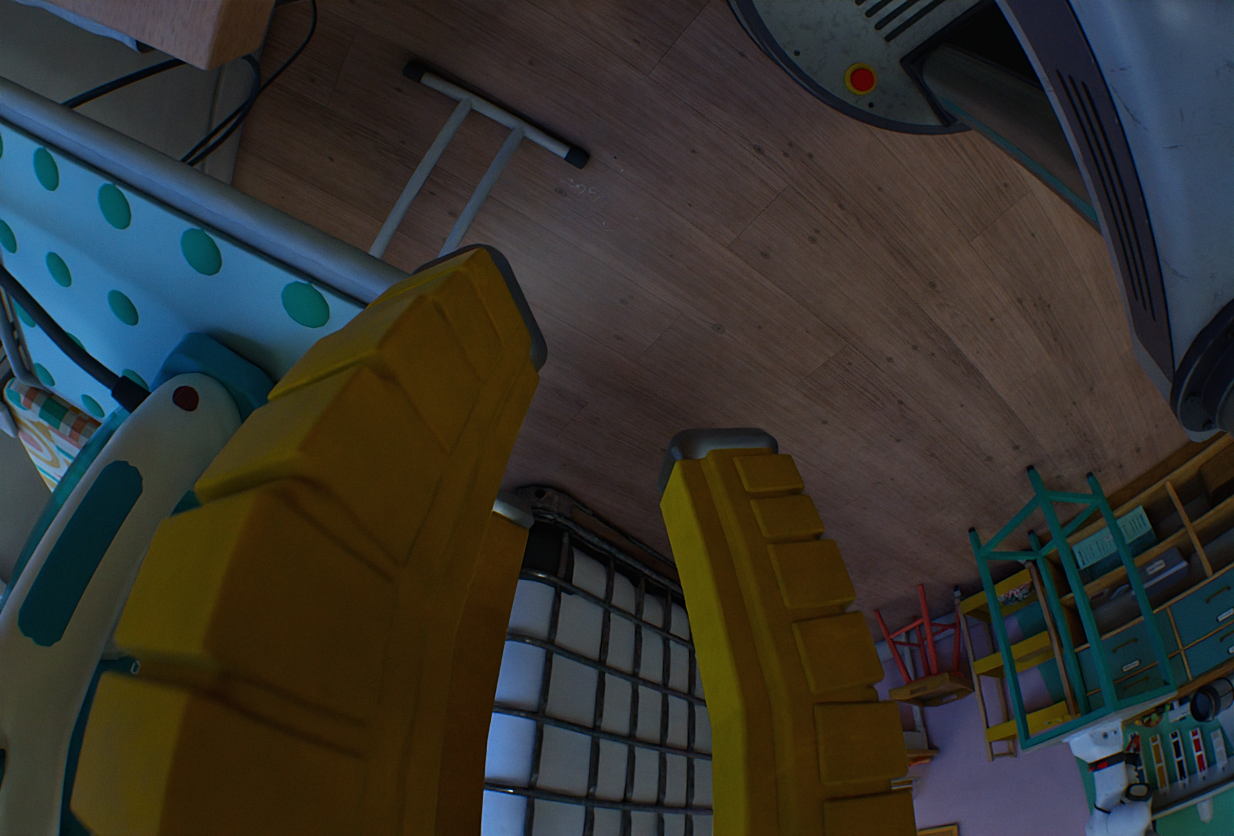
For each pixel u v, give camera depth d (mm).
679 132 923
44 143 105
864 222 1026
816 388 1378
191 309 166
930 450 1535
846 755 58
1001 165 883
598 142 945
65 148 110
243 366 177
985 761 1900
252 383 176
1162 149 98
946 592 2296
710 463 93
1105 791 950
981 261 1054
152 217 135
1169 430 1398
